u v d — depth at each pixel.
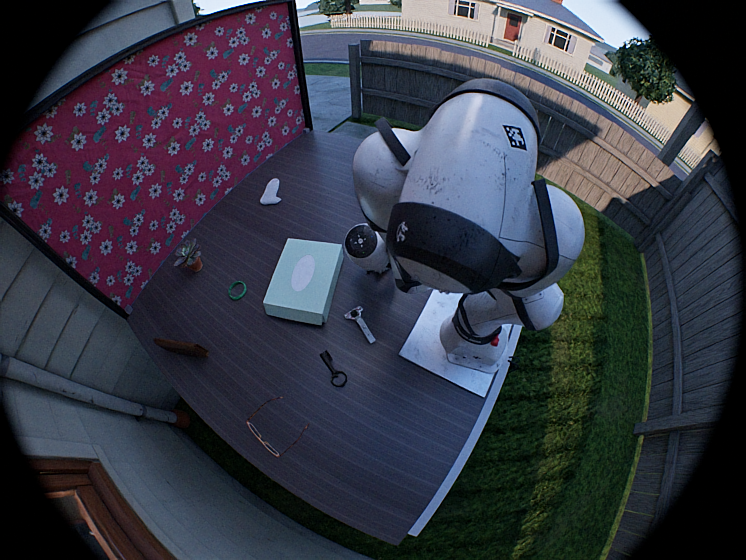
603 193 1.995
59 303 0.522
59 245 0.440
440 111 0.206
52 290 0.483
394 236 0.198
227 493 0.969
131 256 0.774
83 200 0.480
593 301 1.698
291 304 0.767
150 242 0.842
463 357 0.698
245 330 0.799
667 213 1.405
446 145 0.176
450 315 0.790
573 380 1.411
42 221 0.351
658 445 0.814
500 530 0.960
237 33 0.624
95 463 0.392
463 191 0.168
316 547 0.871
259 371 0.736
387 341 0.778
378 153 0.250
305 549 0.814
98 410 0.686
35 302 0.409
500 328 0.635
